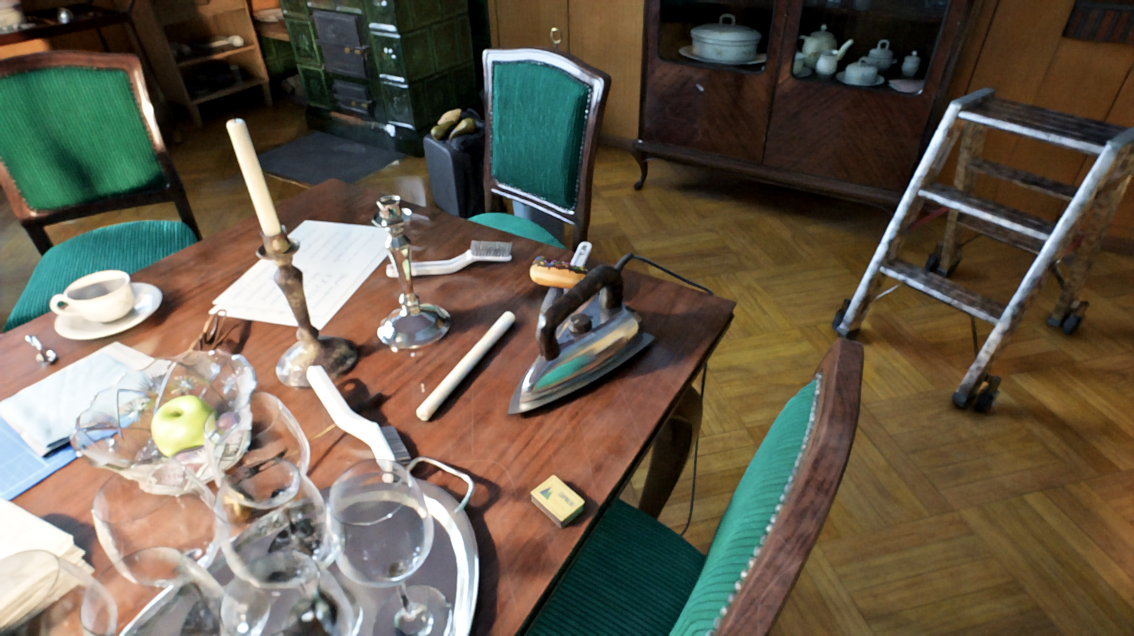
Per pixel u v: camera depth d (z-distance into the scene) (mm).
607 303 948
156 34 3572
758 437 1835
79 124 1772
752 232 2788
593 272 898
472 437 841
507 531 726
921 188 1934
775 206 2980
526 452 819
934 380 2015
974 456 1768
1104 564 1507
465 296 1104
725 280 2489
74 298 1035
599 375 913
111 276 1069
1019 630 1385
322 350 943
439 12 3340
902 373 2043
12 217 3014
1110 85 2362
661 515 1629
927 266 2471
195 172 3401
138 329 1044
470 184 2787
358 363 966
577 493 766
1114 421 1866
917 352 2125
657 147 2952
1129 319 2249
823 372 725
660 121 2879
